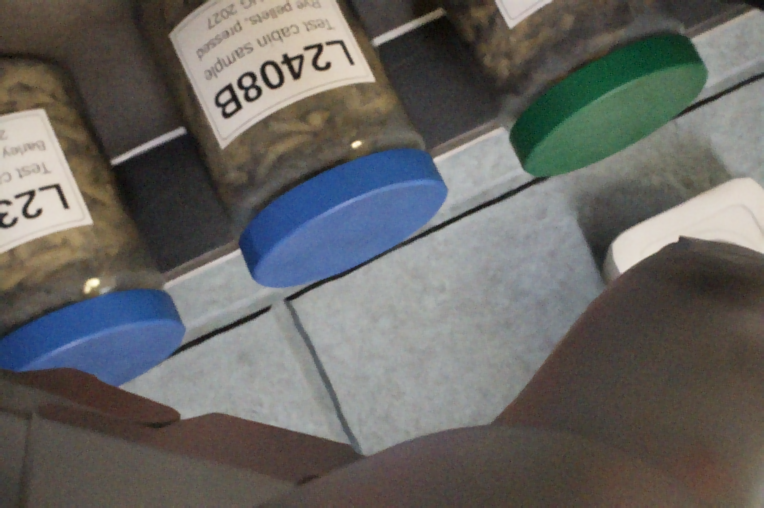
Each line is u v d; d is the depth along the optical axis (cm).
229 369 69.1
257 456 15.8
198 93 53.3
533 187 70.7
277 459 15.9
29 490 16.0
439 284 69.7
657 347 15.1
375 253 58.7
